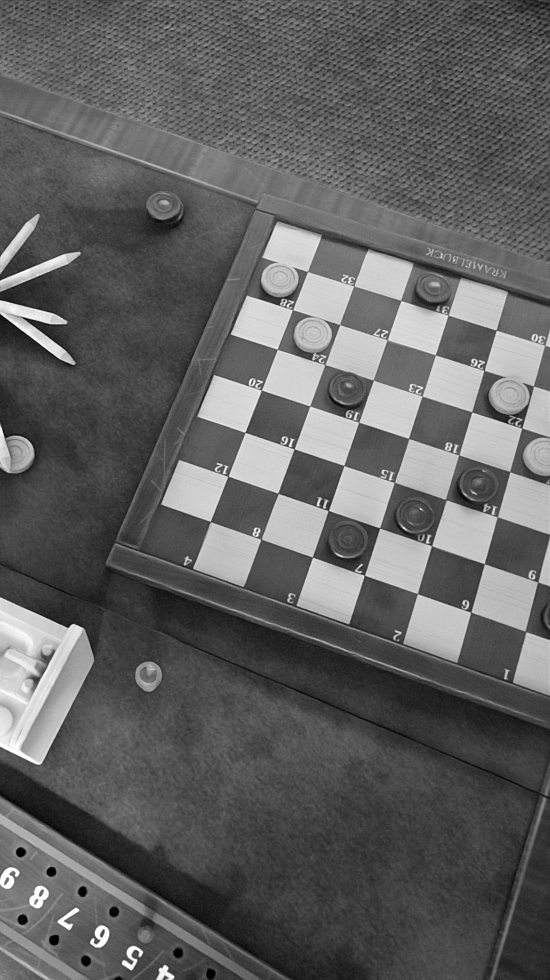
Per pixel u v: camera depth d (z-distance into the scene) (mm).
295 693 770
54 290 903
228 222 930
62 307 896
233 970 684
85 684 773
